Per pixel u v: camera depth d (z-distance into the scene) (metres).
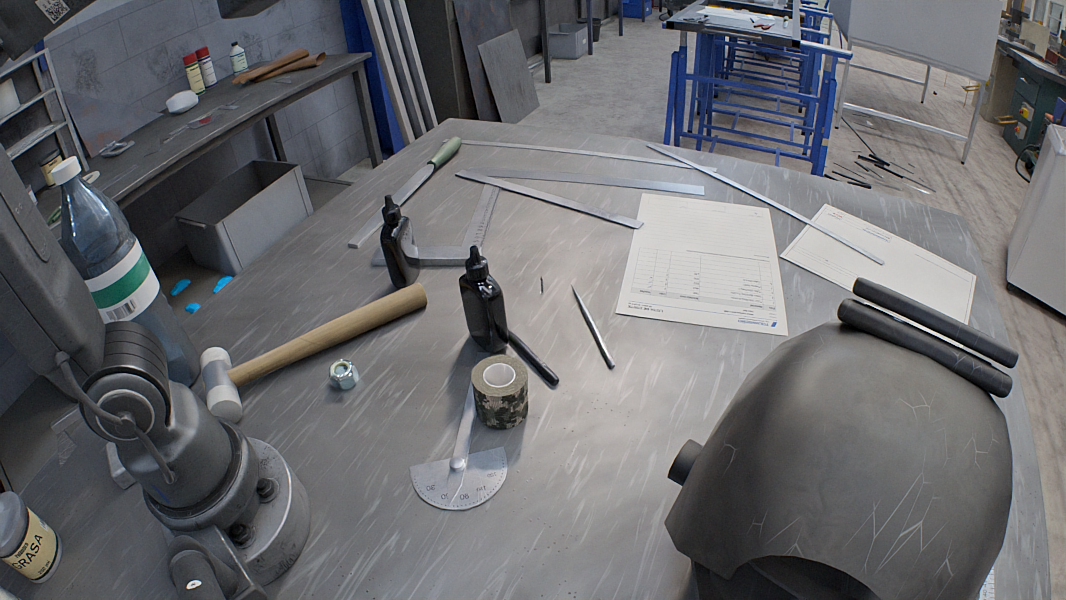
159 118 1.762
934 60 2.655
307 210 2.189
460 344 0.600
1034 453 0.380
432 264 0.720
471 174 0.921
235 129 1.536
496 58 3.280
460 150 1.019
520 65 3.534
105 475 0.451
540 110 3.719
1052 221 1.533
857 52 5.542
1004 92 3.526
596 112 3.629
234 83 1.836
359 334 0.623
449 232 0.785
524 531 0.418
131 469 0.287
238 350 0.611
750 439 0.256
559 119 3.552
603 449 0.479
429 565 0.396
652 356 0.566
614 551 0.397
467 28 2.971
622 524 0.416
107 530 0.395
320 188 2.455
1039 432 1.266
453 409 0.527
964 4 2.286
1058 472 1.118
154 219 2.009
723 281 0.654
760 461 0.239
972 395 0.218
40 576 0.323
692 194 0.831
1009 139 3.329
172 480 0.292
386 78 2.133
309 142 2.819
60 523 0.390
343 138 3.067
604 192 0.849
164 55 1.798
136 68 1.689
